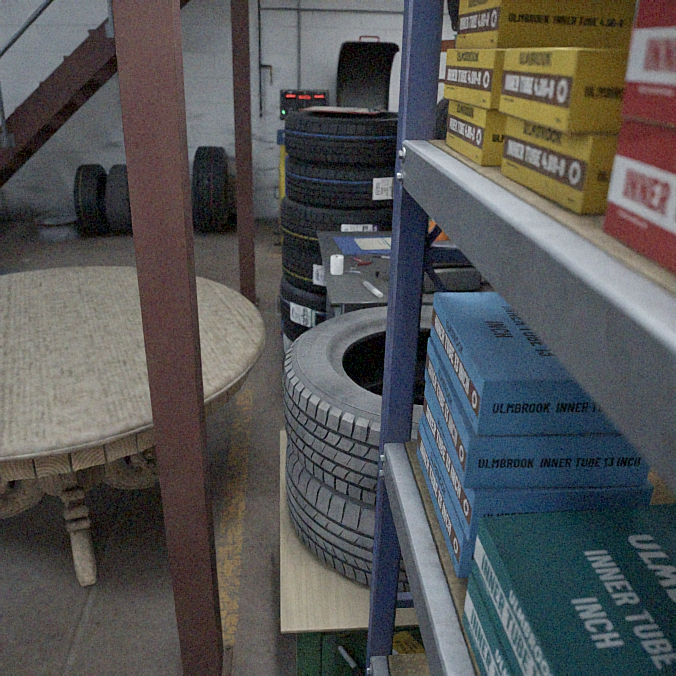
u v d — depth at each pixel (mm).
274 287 4718
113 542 2248
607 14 541
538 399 607
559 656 449
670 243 305
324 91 5670
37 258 5257
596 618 480
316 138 2544
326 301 2774
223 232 6101
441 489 762
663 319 254
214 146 5867
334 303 1852
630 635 466
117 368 1882
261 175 6389
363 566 1250
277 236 6008
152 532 2303
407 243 821
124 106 1133
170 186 1197
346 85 6022
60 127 5919
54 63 5817
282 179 5469
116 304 2349
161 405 1381
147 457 2411
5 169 5945
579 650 453
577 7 537
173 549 1541
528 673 479
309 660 1268
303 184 2669
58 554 2183
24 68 5812
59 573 2103
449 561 718
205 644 1679
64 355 1952
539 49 443
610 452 631
